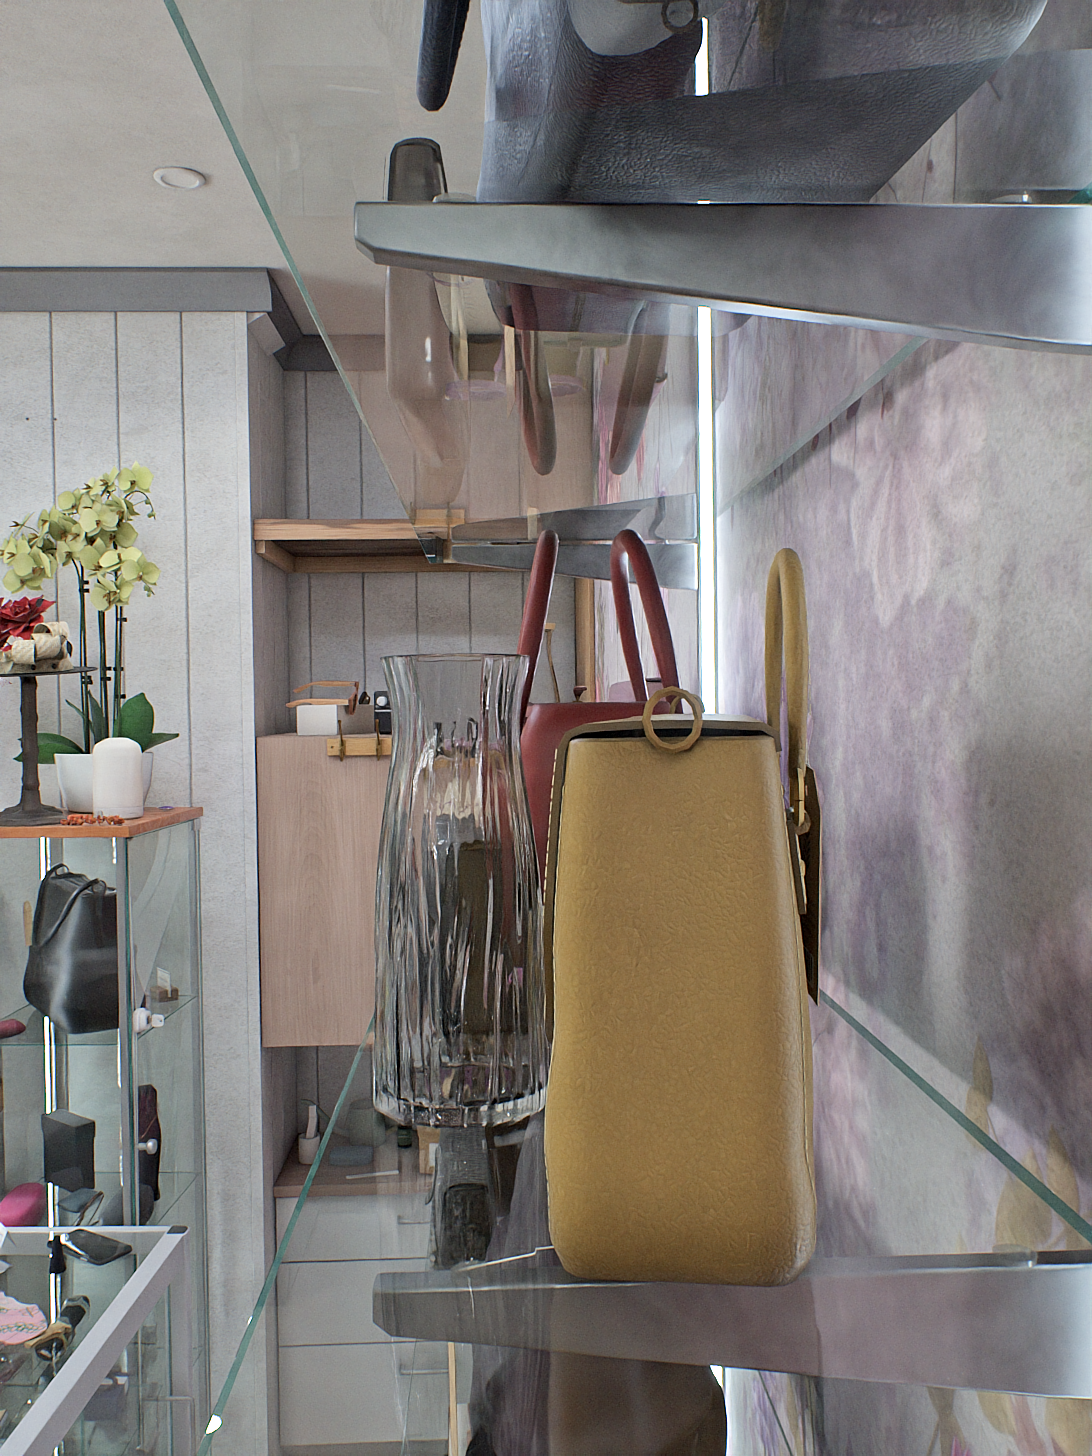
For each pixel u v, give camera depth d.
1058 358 0.487
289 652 3.229
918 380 0.647
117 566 2.484
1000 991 0.552
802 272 0.403
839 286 0.404
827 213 0.403
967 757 0.587
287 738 2.757
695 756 0.377
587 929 0.377
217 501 2.734
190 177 2.206
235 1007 2.759
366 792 2.768
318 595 3.229
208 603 2.738
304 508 3.223
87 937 2.358
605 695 2.538
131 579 2.460
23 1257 2.751
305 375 3.219
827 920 0.842
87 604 2.726
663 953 0.375
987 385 0.557
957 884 0.602
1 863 2.730
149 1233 2.232
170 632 2.735
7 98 1.919
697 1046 0.373
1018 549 0.526
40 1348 2.499
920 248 0.405
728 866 0.372
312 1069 3.255
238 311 2.724
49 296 2.693
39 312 2.708
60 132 2.034
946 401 0.607
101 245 2.531
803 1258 0.373
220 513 2.735
